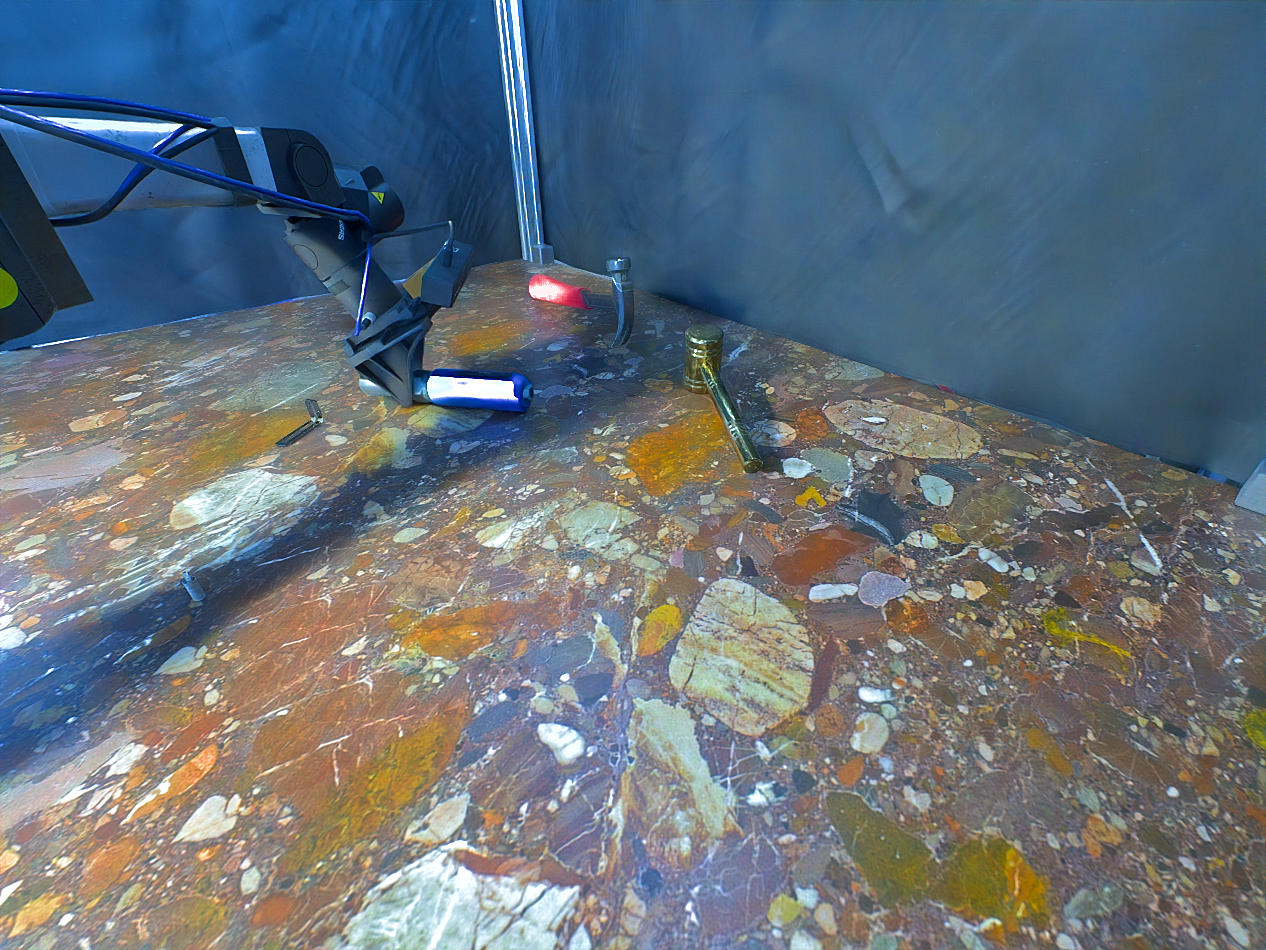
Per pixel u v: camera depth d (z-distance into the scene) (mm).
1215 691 337
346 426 626
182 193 417
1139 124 482
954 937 240
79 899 254
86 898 254
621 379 725
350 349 585
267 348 829
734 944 238
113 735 320
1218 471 531
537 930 243
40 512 498
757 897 252
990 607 395
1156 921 244
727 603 400
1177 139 471
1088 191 522
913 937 240
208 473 548
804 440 591
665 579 421
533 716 328
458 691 342
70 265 351
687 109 839
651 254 1013
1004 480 526
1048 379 608
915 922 244
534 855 267
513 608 398
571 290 875
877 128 643
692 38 788
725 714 328
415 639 376
